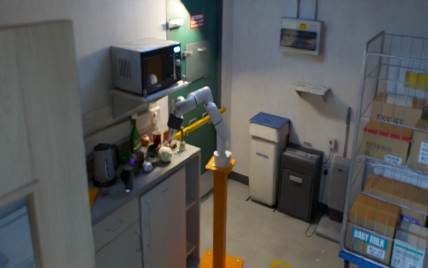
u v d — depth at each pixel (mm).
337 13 3780
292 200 4236
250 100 4573
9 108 813
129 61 2816
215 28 4204
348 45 3793
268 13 4187
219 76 4396
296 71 4162
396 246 3208
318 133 4187
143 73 2765
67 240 1005
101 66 2878
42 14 2402
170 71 3027
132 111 3238
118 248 2652
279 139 4126
